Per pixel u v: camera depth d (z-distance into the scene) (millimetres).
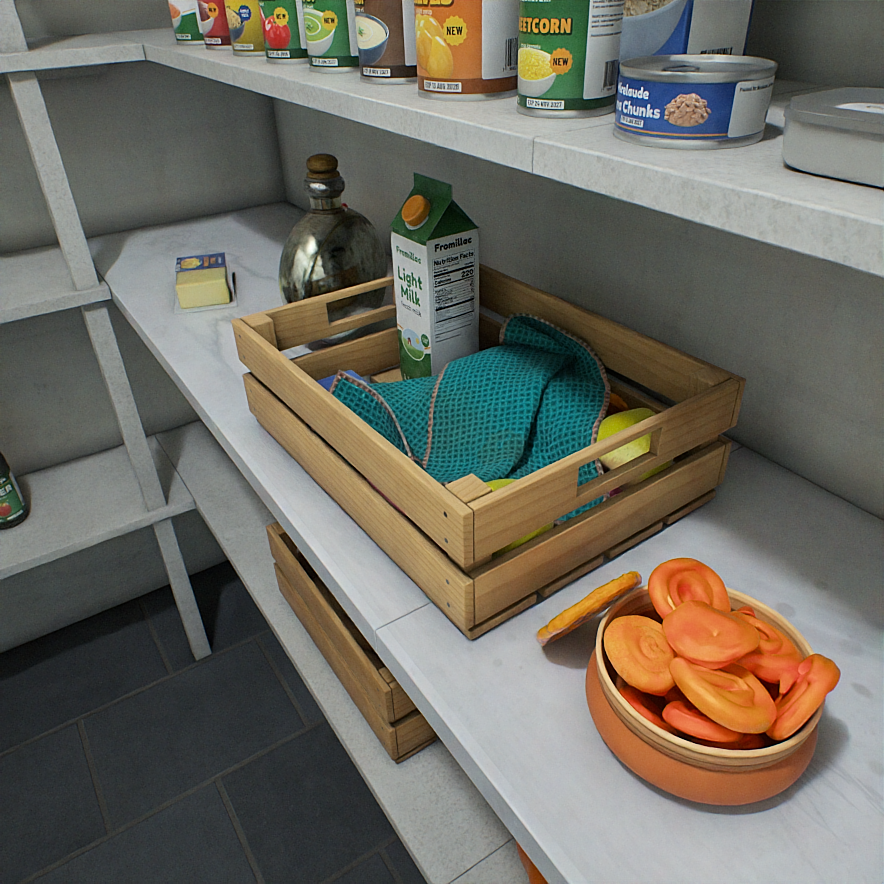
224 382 907
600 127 457
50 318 1450
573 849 422
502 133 461
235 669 1658
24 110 1037
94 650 1716
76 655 1705
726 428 634
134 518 1422
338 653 1028
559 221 891
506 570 533
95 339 1233
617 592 480
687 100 386
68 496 1488
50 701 1600
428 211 733
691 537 643
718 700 394
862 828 427
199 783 1429
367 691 946
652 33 522
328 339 946
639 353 696
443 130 513
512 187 944
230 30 871
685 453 659
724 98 384
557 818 437
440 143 521
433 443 710
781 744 408
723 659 413
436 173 1081
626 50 546
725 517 665
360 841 1326
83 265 1171
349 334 955
